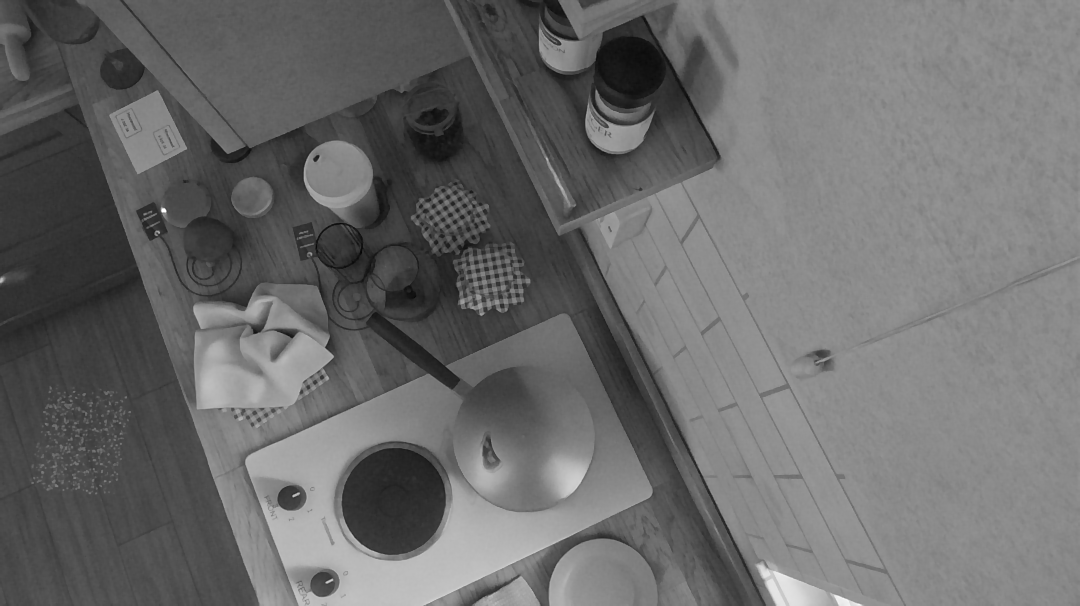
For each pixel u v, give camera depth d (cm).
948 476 41.2
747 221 52.1
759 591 97.9
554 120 52.0
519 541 104.2
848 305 43.6
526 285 107.1
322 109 63.8
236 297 112.2
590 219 51.9
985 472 37.6
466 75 119.5
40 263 169.6
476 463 95.6
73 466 196.5
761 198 48.5
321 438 107.1
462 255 108.4
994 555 40.1
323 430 107.4
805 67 37.5
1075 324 28.0
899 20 29.9
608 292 106.1
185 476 196.0
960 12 26.9
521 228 114.3
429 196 115.4
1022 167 27.2
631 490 105.6
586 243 108.3
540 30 49.1
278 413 108.6
